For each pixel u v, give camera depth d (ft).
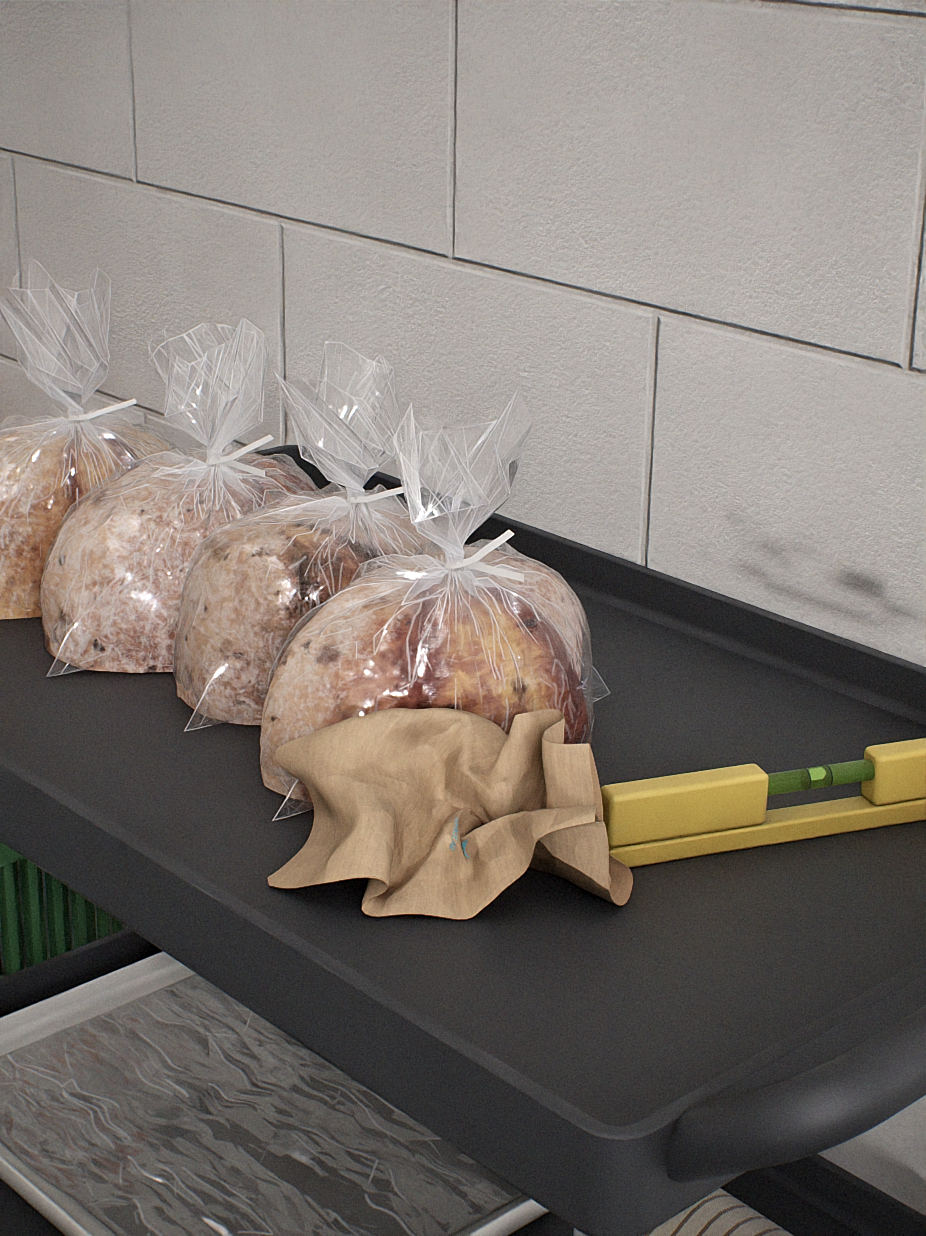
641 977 3.020
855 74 4.038
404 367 5.251
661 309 4.559
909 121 3.973
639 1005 2.950
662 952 3.086
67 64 6.049
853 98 4.055
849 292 4.173
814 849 3.395
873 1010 2.801
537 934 3.130
